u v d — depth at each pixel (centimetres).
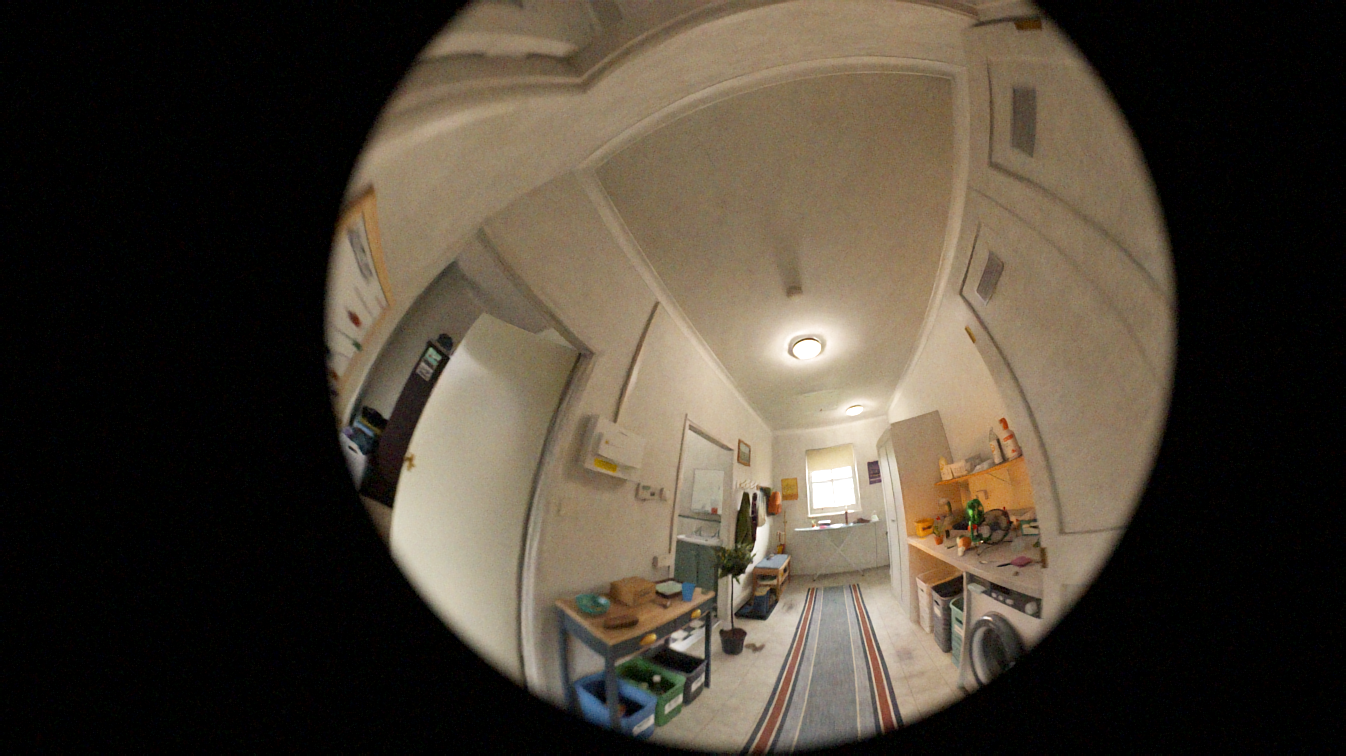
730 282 164.9
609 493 82.7
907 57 45.1
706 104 79.5
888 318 187.7
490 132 15.0
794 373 256.2
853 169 102.3
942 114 65.8
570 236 92.9
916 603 66.2
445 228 23.3
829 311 183.8
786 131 90.7
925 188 102.0
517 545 32.0
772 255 147.7
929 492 134.3
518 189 52.8
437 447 29.6
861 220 124.9
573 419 78.4
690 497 272.9
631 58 23.6
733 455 237.9
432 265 25.7
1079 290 15.2
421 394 61.7
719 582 138.3
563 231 88.2
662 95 57.8
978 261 52.0
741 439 272.4
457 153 11.1
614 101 41.9
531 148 34.1
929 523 105.4
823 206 120.9
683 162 102.9
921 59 43.3
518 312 190.1
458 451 37.3
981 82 17.8
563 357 93.5
